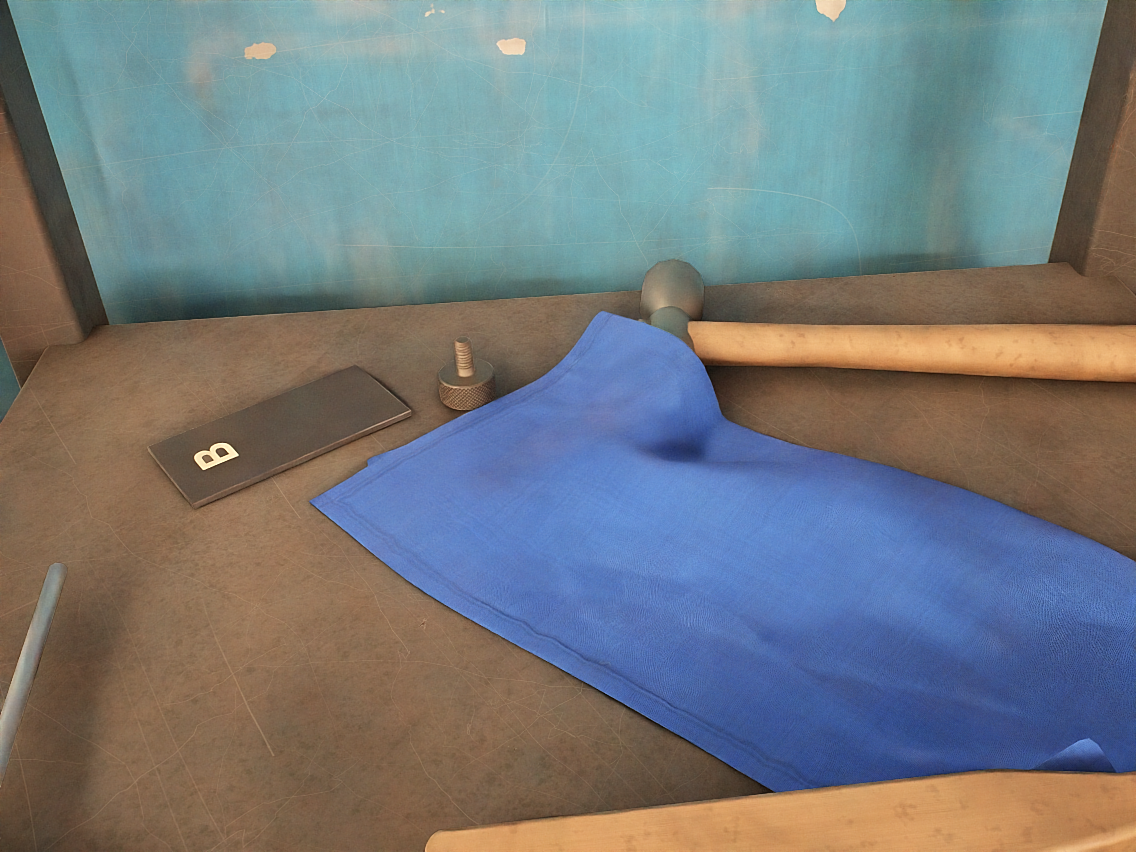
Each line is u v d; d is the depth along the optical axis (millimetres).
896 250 671
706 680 364
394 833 324
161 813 333
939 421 478
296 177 621
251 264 649
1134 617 369
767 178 639
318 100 597
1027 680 359
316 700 366
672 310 513
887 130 627
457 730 354
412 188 629
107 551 430
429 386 515
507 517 428
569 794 333
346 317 569
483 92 600
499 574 409
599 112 611
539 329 552
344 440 479
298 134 607
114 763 348
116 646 389
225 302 662
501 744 349
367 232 642
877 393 496
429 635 388
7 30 498
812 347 498
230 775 343
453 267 659
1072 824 274
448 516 432
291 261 650
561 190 635
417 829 325
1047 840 270
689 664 370
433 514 434
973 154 639
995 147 637
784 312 557
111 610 404
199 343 554
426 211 637
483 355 535
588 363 506
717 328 506
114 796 338
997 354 487
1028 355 485
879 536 396
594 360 505
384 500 446
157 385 524
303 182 623
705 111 614
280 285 658
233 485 455
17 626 399
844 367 502
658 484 417
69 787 342
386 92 597
